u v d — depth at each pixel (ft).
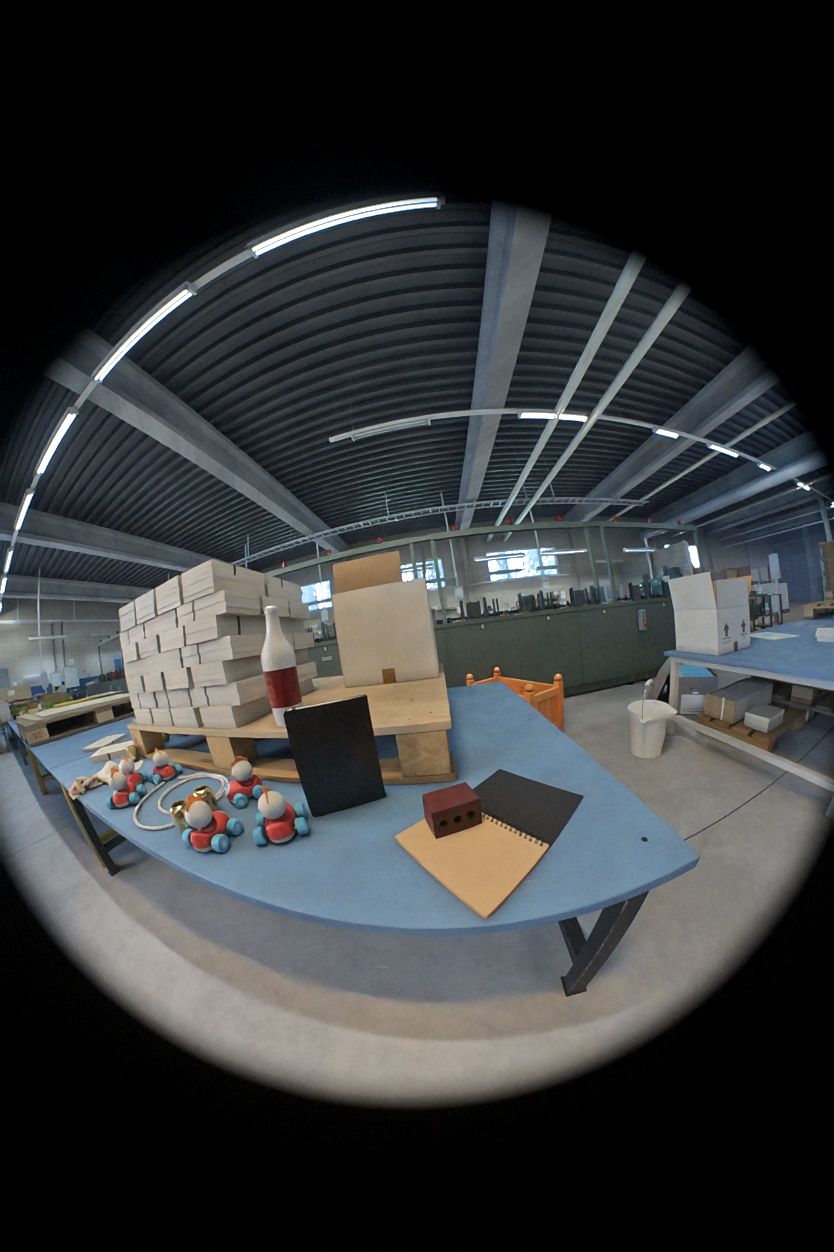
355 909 0.642
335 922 0.595
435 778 1.488
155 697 1.922
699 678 3.550
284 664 1.673
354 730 1.327
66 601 15.954
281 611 2.452
